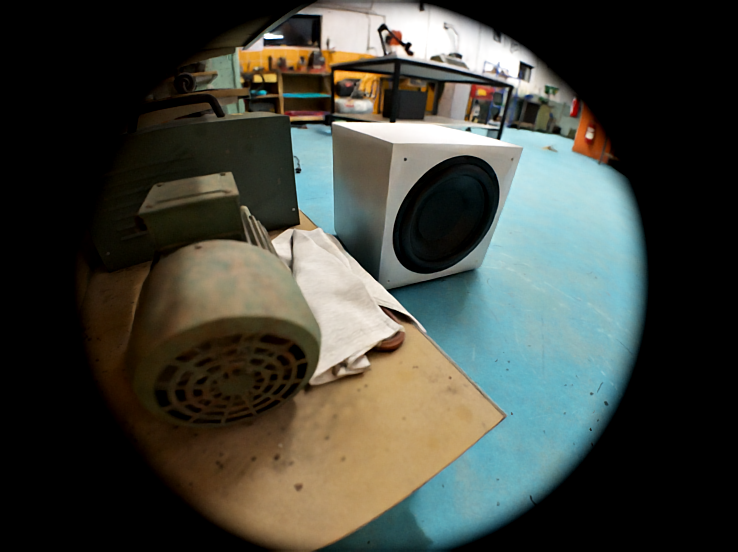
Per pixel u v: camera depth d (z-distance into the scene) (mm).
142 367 142
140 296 182
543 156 2900
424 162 482
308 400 262
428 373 293
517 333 579
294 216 574
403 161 465
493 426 243
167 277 174
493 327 593
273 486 196
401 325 333
